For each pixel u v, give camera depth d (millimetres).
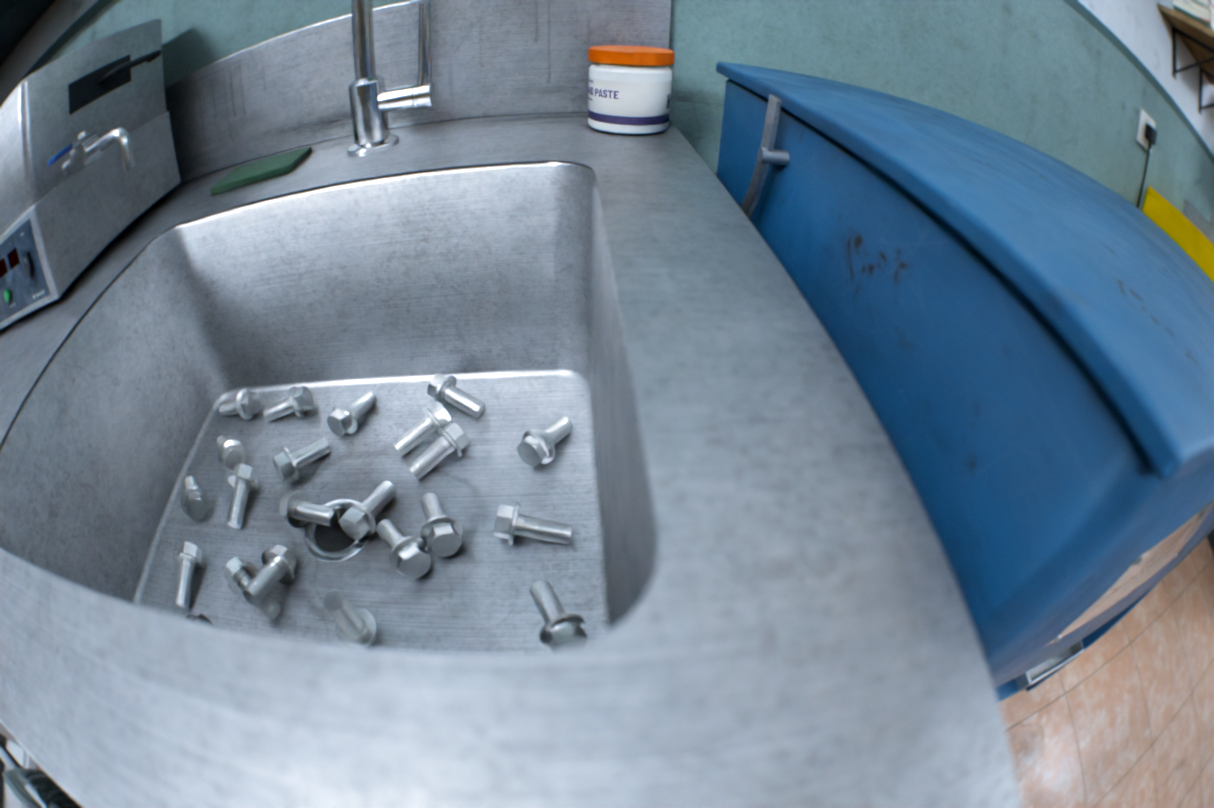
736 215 324
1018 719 759
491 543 397
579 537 405
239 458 419
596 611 360
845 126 260
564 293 480
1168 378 99
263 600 322
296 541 382
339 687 111
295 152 460
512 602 362
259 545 374
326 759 96
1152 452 87
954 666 117
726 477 168
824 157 301
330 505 410
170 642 107
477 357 522
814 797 95
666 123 472
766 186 408
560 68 500
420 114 516
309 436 468
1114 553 129
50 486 209
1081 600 165
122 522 307
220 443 430
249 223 386
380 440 469
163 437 388
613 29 472
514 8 443
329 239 414
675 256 276
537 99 523
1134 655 766
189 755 84
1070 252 163
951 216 182
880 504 161
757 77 387
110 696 85
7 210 170
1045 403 145
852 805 92
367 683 113
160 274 369
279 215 388
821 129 286
